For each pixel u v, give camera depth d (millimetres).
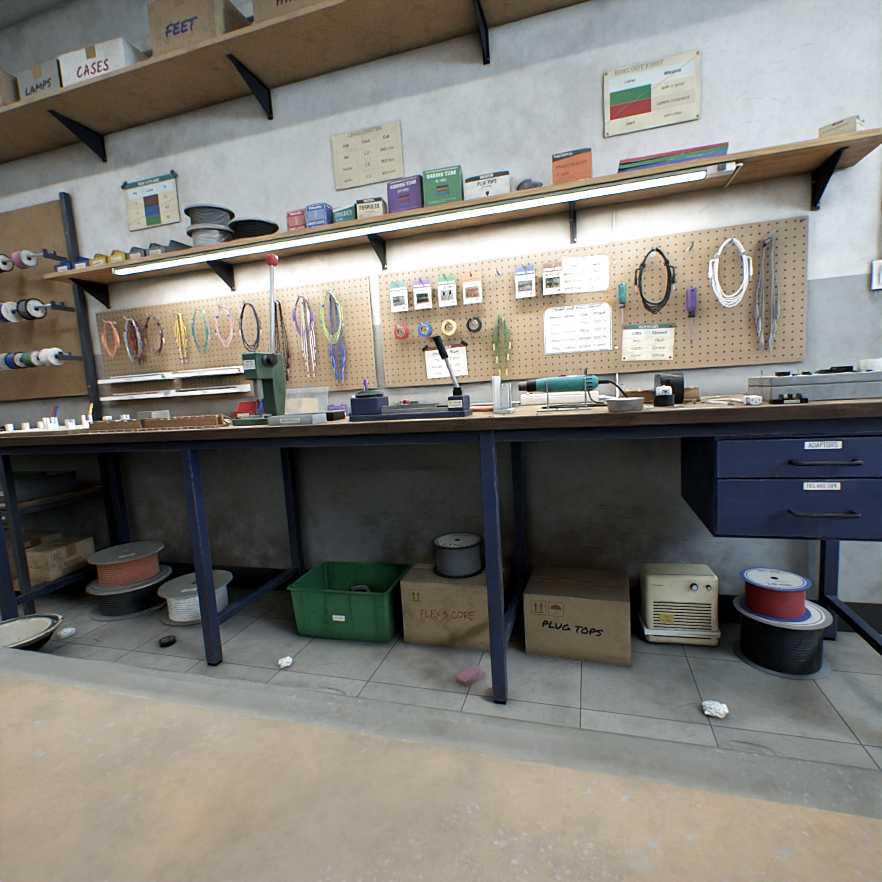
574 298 1774
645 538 1825
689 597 1626
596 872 76
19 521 2132
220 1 1794
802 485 1111
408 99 1861
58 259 2351
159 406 2400
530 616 1638
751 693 1390
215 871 80
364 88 1904
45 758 109
